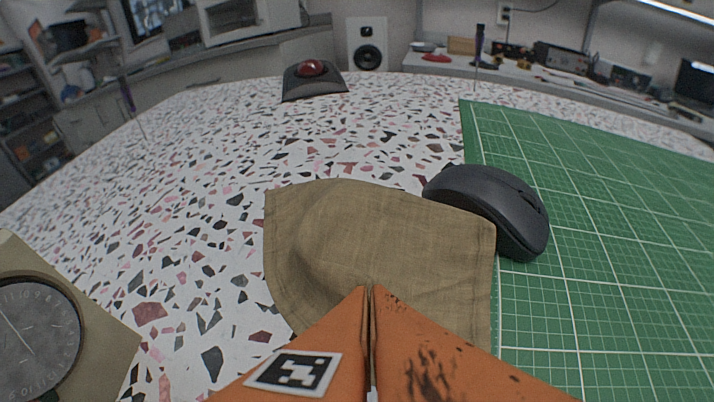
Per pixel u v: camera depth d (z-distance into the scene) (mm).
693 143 308
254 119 362
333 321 71
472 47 764
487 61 728
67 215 219
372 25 875
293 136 301
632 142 284
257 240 178
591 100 511
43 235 191
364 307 83
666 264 120
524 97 419
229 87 579
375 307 82
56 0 1122
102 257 165
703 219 146
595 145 268
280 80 551
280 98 432
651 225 152
